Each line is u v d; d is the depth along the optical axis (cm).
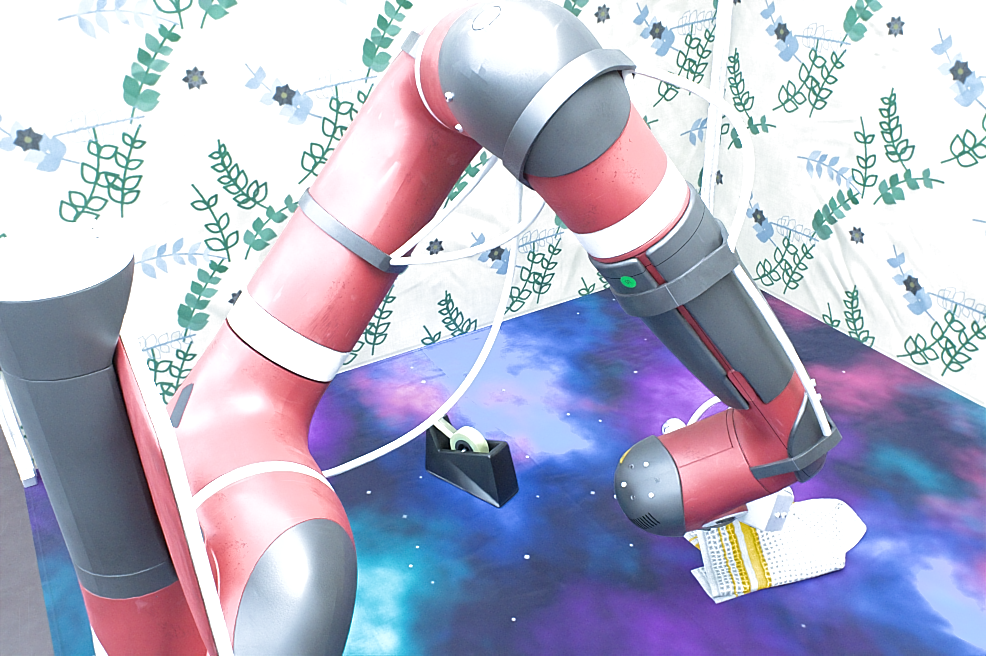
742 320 67.5
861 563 109.5
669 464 80.4
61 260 45.6
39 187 115.5
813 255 158.0
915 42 129.5
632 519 82.8
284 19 122.1
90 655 101.5
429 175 74.6
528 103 56.9
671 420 127.2
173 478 42.2
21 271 44.7
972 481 121.8
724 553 110.2
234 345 74.1
